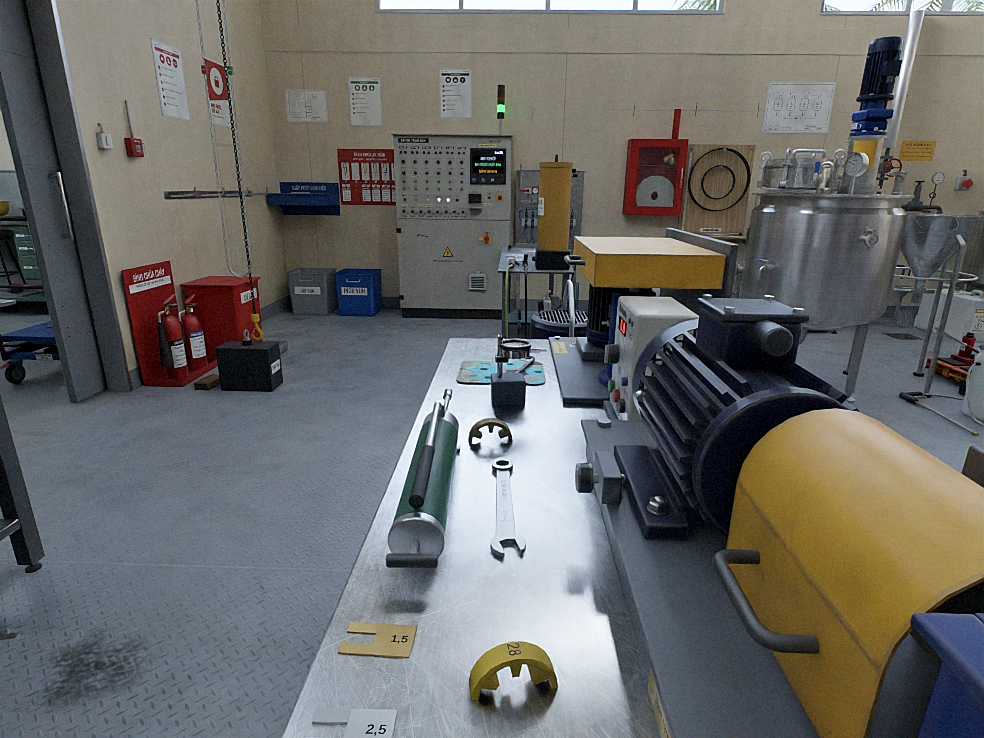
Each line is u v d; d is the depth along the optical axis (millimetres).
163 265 3518
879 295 2774
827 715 308
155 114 3452
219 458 2488
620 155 5096
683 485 489
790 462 382
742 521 423
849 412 409
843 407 430
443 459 683
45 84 2770
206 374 3586
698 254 936
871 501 314
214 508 2104
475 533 623
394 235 5379
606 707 416
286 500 2163
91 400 3134
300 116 5076
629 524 542
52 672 1391
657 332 787
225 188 4312
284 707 1305
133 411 2990
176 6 3643
